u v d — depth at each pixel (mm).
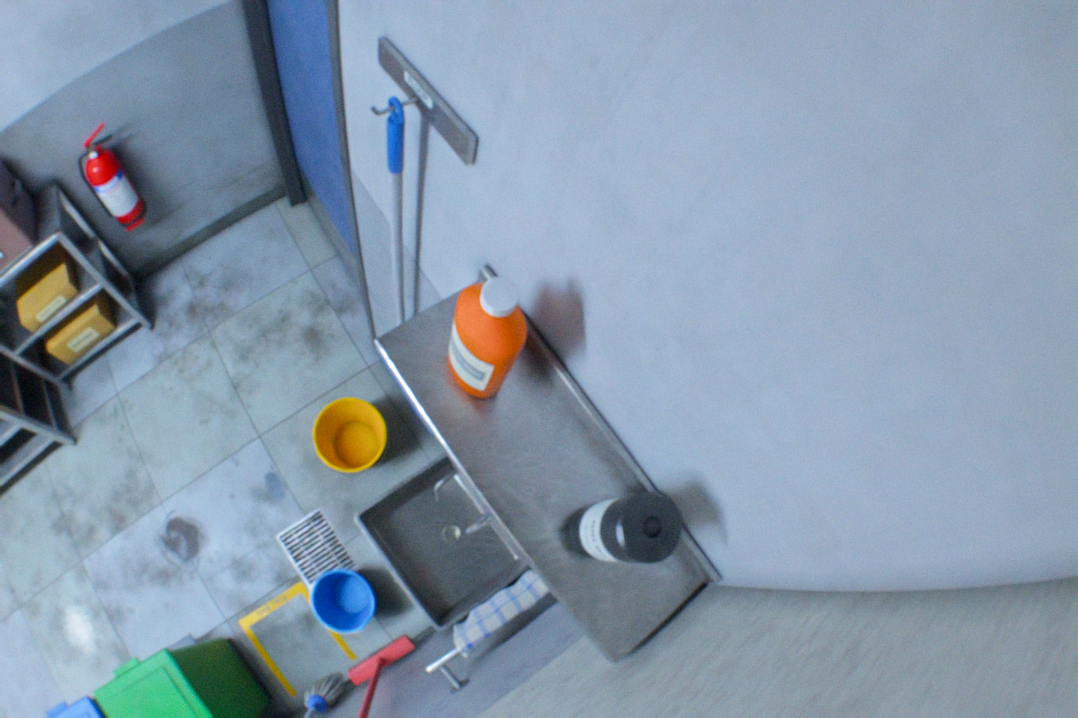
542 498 687
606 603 652
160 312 2019
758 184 313
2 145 907
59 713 830
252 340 2102
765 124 281
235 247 2230
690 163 352
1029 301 182
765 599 554
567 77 400
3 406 1160
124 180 1403
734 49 264
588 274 551
